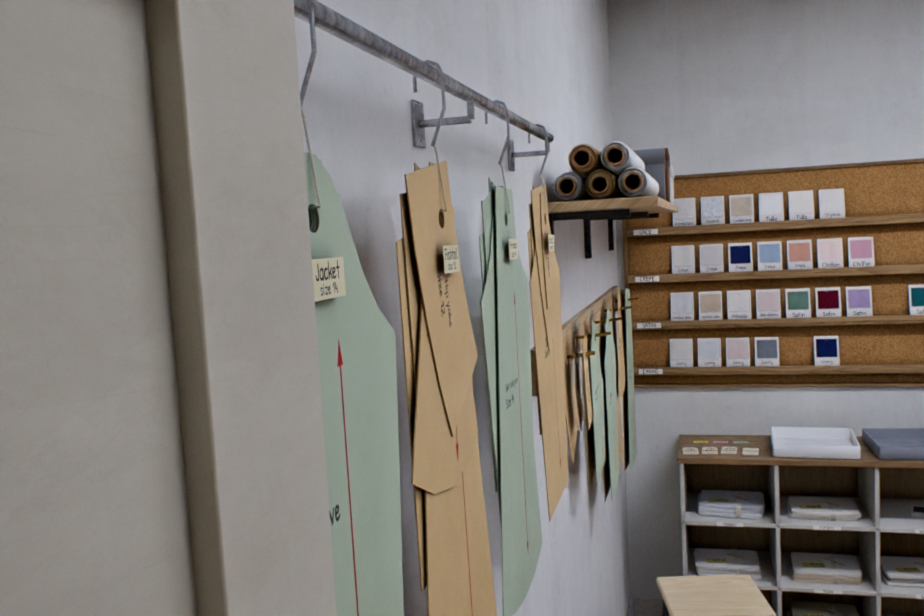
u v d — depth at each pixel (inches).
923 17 132.07
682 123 143.04
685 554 134.67
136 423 12.80
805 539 143.71
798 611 136.93
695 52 141.40
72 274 11.59
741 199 141.04
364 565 27.94
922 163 133.67
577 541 94.64
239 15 14.97
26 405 10.74
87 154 11.95
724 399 145.65
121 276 12.57
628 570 151.59
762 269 140.46
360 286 28.44
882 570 133.76
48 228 11.19
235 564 14.31
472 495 41.57
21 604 10.57
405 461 41.67
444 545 36.89
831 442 136.33
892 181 135.05
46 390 11.07
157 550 13.20
